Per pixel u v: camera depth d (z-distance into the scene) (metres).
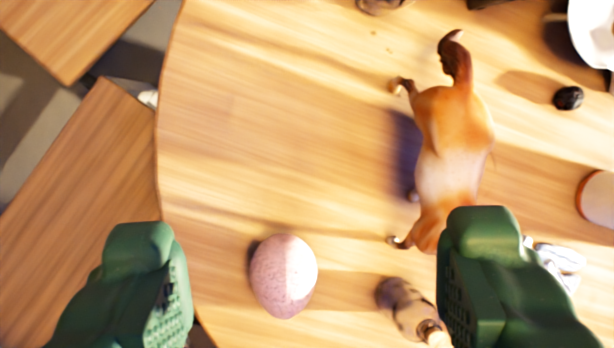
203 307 0.503
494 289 0.108
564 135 0.547
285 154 0.496
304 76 0.489
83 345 0.101
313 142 0.499
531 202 0.551
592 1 0.513
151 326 0.107
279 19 0.477
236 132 0.485
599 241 0.573
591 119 0.550
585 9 0.512
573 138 0.549
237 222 0.497
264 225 0.502
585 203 0.544
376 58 0.499
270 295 0.457
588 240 0.570
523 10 0.519
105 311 0.112
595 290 0.581
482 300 0.104
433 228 0.413
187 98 0.473
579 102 0.523
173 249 0.131
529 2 0.519
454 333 0.123
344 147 0.506
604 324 0.589
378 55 0.499
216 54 0.472
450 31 0.465
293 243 0.463
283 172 0.498
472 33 0.513
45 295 0.583
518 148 0.539
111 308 0.112
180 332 0.130
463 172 0.397
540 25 0.524
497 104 0.528
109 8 0.710
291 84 0.488
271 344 0.520
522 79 0.529
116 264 0.123
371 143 0.510
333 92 0.496
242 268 0.504
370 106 0.504
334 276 0.522
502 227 0.120
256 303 0.512
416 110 0.425
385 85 0.504
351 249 0.522
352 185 0.512
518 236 0.119
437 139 0.394
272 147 0.493
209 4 0.465
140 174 0.583
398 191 0.522
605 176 0.537
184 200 0.485
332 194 0.510
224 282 0.503
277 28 0.478
